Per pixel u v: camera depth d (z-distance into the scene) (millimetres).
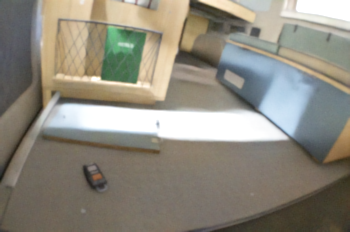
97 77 638
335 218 404
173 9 588
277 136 819
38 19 552
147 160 472
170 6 579
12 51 443
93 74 586
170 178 434
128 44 580
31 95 598
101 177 362
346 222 386
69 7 487
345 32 872
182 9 595
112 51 577
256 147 671
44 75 575
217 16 2572
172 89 1027
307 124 726
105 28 562
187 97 970
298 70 779
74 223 268
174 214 344
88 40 566
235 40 1282
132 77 644
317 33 1056
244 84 1181
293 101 811
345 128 555
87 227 270
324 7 2354
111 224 290
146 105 763
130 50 578
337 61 923
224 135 695
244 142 684
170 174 447
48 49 535
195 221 339
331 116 607
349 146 707
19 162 328
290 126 822
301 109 763
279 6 1462
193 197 396
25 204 258
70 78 574
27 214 244
